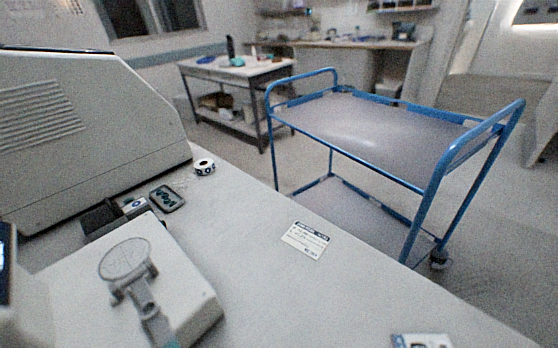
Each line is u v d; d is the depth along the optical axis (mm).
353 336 367
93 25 2934
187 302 356
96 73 568
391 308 395
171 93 3925
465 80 4097
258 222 584
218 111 3202
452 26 2618
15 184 537
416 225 687
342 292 424
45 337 306
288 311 406
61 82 530
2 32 2453
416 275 438
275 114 1205
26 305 311
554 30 3453
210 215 620
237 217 605
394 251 1228
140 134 693
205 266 494
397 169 727
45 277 415
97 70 568
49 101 527
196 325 356
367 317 387
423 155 778
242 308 417
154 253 437
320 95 1362
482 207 1690
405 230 1332
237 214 614
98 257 441
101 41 3044
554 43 3509
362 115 1095
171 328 328
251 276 466
